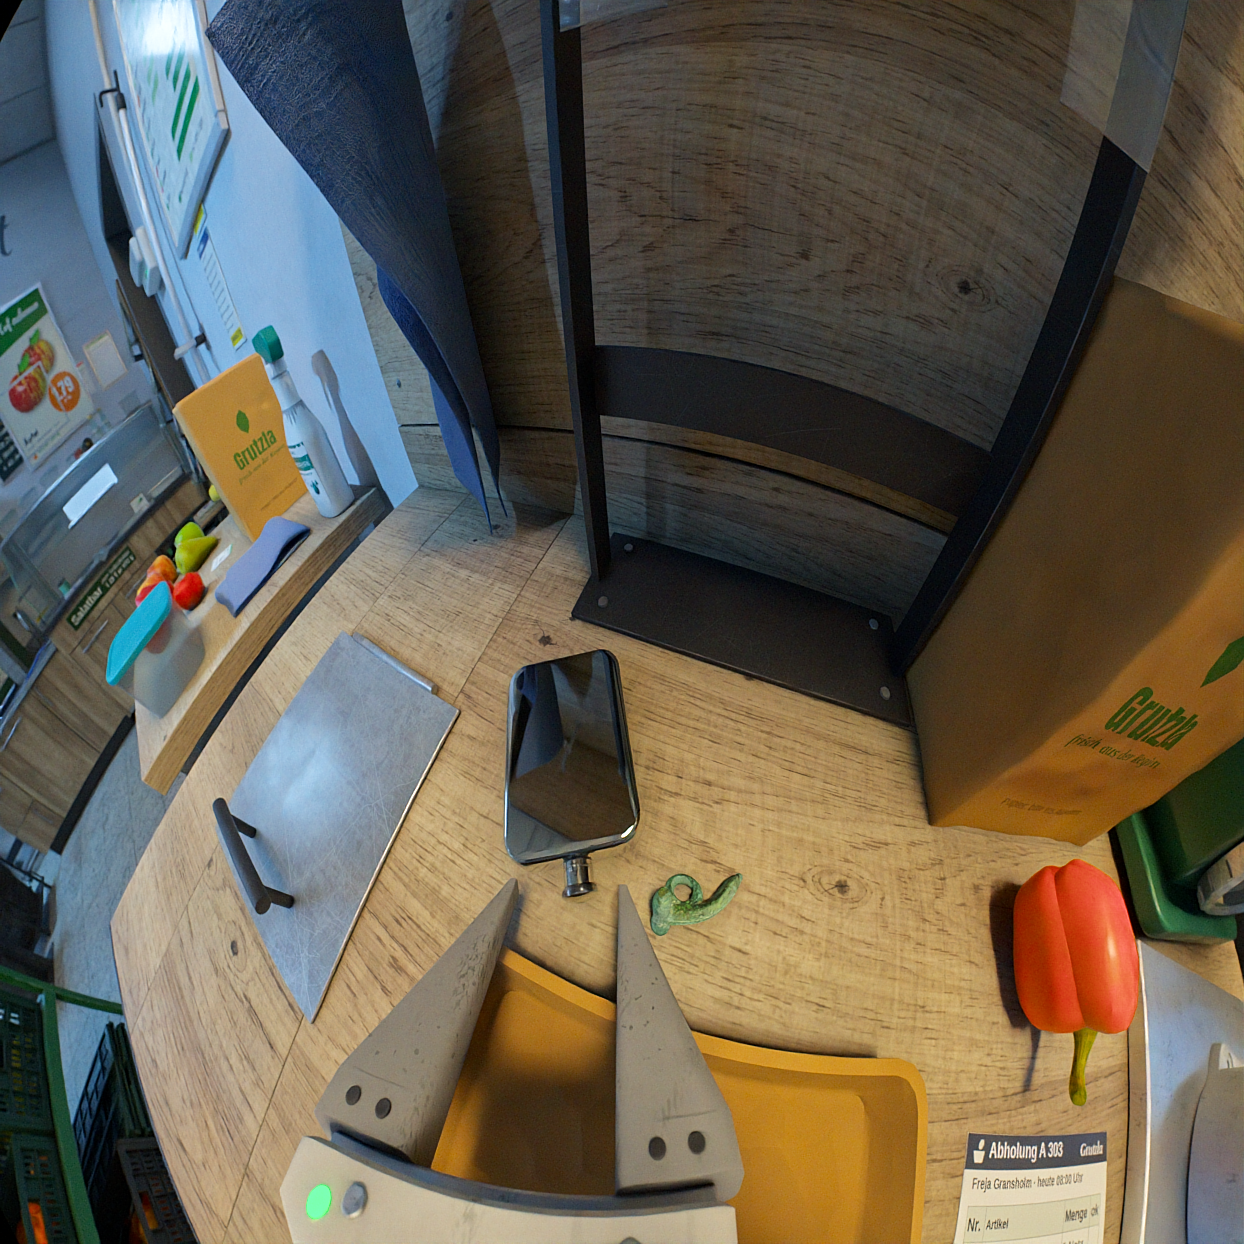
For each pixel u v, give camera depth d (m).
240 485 0.367
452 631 0.266
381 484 0.490
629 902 0.128
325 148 0.075
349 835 0.159
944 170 0.101
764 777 0.202
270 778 0.167
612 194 0.172
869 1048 0.112
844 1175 0.079
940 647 0.204
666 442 0.281
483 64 0.122
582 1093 0.107
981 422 0.170
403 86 0.093
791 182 0.140
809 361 0.202
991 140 0.079
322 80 0.058
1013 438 0.121
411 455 0.389
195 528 0.387
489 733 0.215
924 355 0.166
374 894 0.146
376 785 0.181
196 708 0.218
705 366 0.180
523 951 0.143
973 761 0.150
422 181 0.130
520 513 0.368
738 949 0.148
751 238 0.168
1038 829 0.151
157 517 0.906
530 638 0.264
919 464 0.163
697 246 0.181
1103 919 0.070
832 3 0.073
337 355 0.337
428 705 0.219
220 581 0.347
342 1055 0.094
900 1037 0.112
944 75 0.072
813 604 0.283
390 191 0.113
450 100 0.137
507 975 0.125
